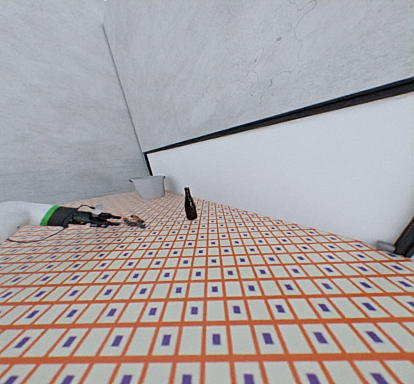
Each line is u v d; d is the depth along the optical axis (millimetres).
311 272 324
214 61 715
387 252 374
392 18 340
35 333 233
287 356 190
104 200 1145
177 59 892
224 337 214
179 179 1150
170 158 1127
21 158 1315
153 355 198
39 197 1459
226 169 724
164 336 219
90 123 1594
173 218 688
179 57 874
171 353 199
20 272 377
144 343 212
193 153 879
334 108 349
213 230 546
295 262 357
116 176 1917
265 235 490
